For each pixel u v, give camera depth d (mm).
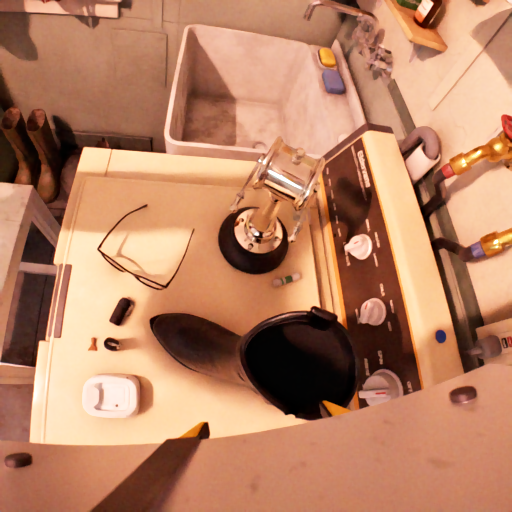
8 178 1390
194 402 449
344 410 135
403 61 818
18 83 1243
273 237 598
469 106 593
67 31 1088
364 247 583
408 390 437
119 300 492
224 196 679
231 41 1155
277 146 420
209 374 447
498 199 512
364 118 968
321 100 1037
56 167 1483
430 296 497
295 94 1285
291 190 421
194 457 53
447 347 451
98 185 609
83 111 1449
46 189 1404
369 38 880
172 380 459
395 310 507
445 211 633
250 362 484
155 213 614
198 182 703
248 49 1191
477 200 559
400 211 581
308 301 599
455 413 50
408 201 601
